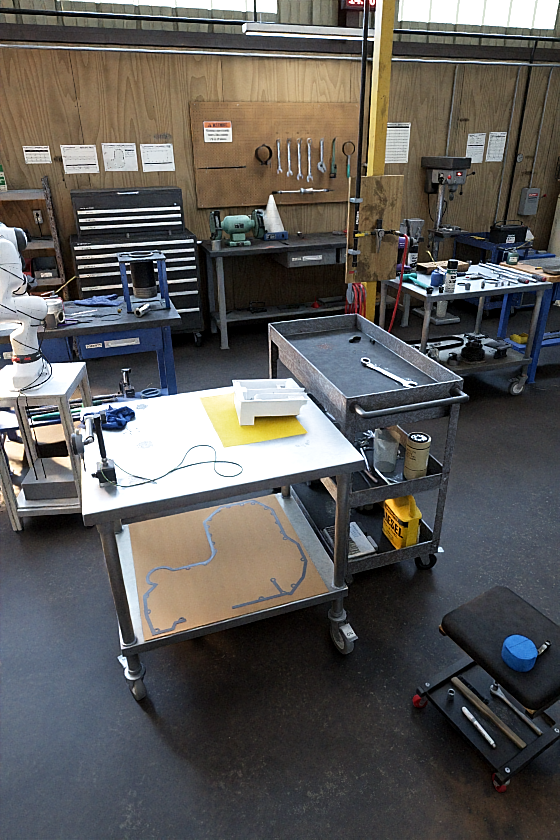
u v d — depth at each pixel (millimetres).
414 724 1840
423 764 1722
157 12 4530
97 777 1696
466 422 3777
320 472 1687
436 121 5490
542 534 2710
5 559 2582
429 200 5834
